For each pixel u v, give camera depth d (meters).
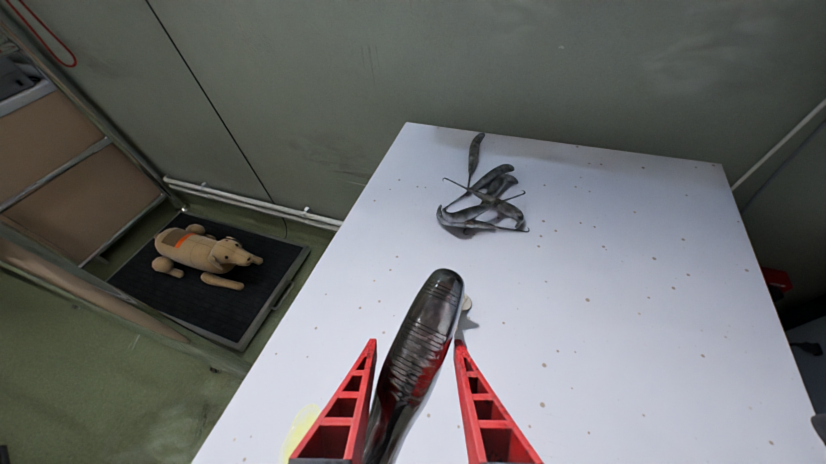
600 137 0.723
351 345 0.449
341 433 0.115
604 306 0.454
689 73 0.576
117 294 0.637
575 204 0.580
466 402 0.123
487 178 0.618
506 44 0.644
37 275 0.516
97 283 0.600
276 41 0.832
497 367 0.414
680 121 0.641
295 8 0.744
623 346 0.417
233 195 1.553
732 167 0.673
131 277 1.528
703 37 0.532
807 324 0.793
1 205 1.216
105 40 1.067
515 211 0.554
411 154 0.715
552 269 0.499
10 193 1.291
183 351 0.821
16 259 0.488
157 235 1.513
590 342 0.424
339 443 0.116
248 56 0.903
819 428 0.169
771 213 0.720
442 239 0.555
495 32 0.634
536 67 0.657
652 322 0.434
